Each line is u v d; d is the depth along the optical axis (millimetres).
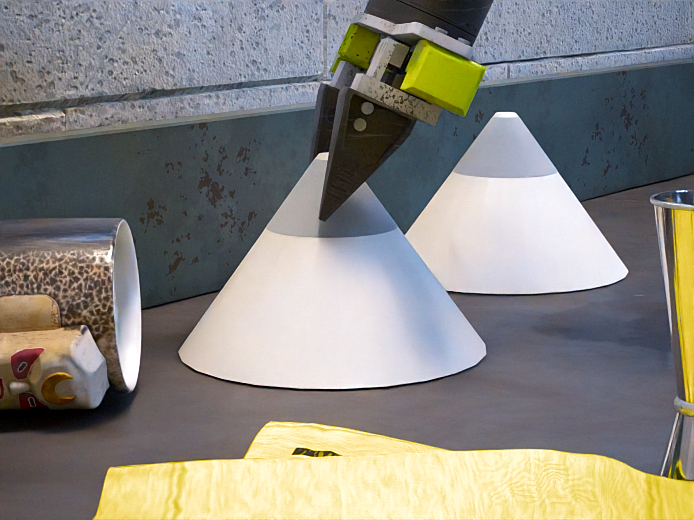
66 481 577
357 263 723
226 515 495
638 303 869
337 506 497
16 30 817
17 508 549
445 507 500
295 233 732
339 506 497
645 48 1380
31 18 824
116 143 829
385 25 726
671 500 518
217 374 717
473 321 828
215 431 637
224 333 728
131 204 843
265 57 975
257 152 920
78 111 858
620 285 917
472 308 859
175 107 917
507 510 504
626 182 1288
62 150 800
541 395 687
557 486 514
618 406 669
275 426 576
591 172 1240
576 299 880
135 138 840
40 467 593
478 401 678
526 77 1179
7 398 640
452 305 756
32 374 632
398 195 1036
